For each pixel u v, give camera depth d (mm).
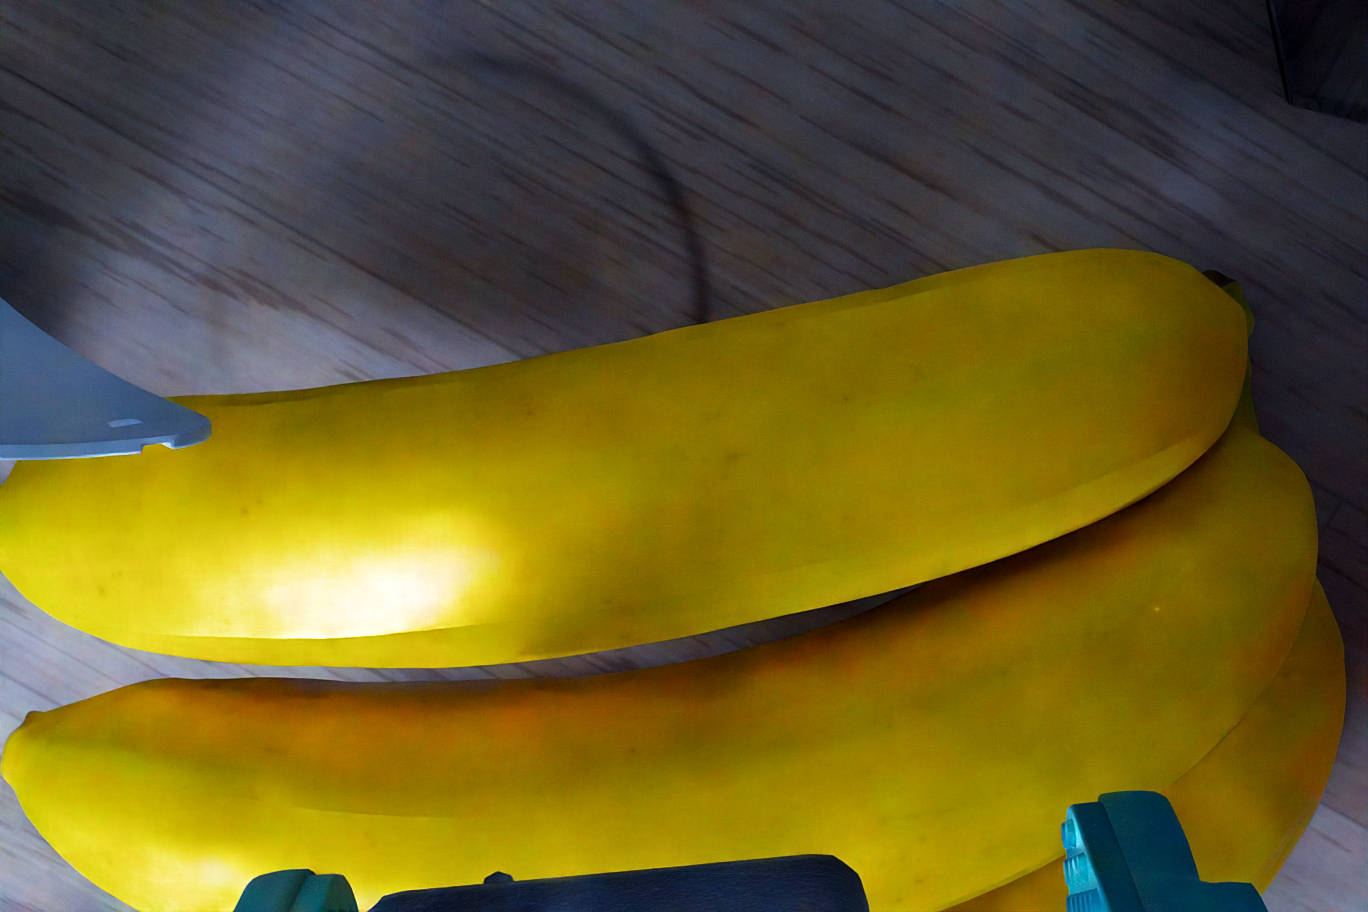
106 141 316
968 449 233
